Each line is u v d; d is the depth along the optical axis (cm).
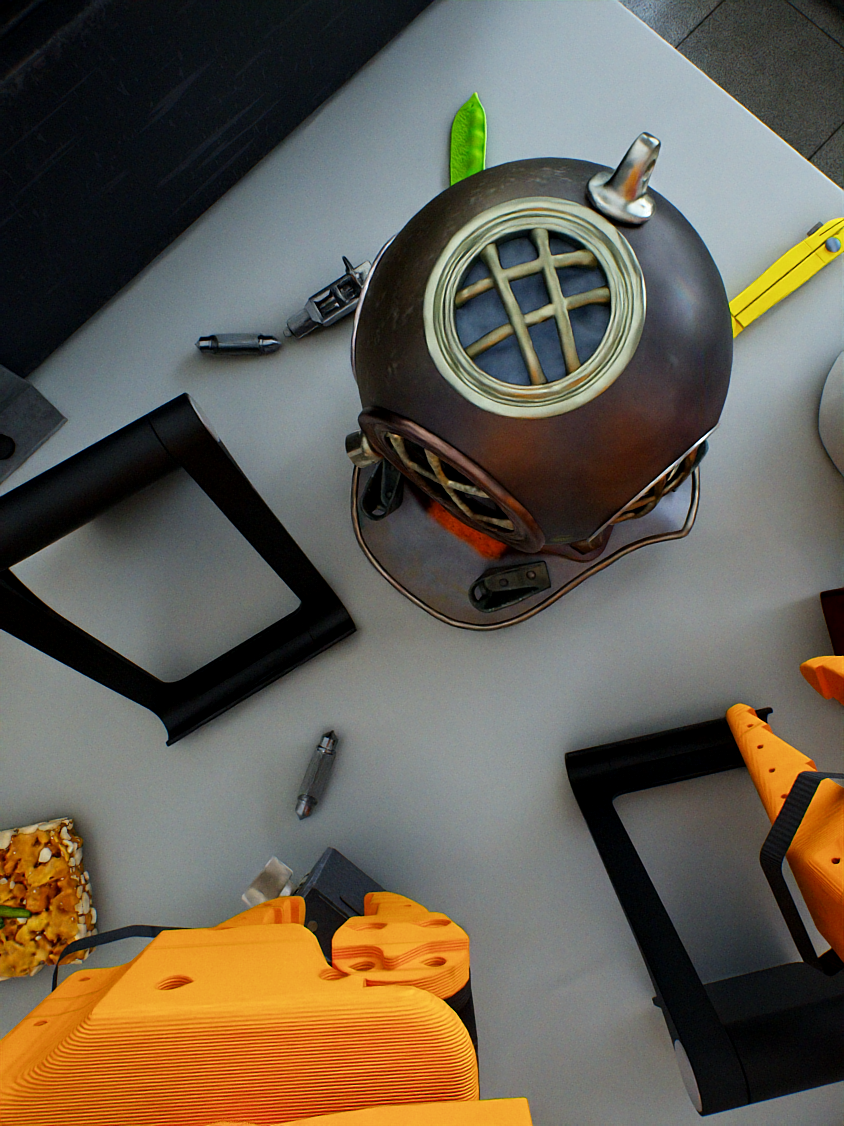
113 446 18.3
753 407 28.9
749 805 26.9
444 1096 8.3
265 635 26.2
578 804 25.6
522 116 30.3
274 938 10.4
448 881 26.2
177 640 27.1
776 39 134.7
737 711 20.0
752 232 29.9
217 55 23.7
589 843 26.5
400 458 19.0
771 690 27.4
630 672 27.4
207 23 22.5
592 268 14.9
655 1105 25.5
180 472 27.9
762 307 28.7
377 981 9.3
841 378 27.4
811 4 135.9
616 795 25.7
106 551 27.5
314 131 29.9
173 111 23.9
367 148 29.9
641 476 16.3
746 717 19.5
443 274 15.3
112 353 28.5
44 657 26.9
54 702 26.7
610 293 14.6
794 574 28.0
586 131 30.3
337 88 29.6
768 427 28.8
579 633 27.5
